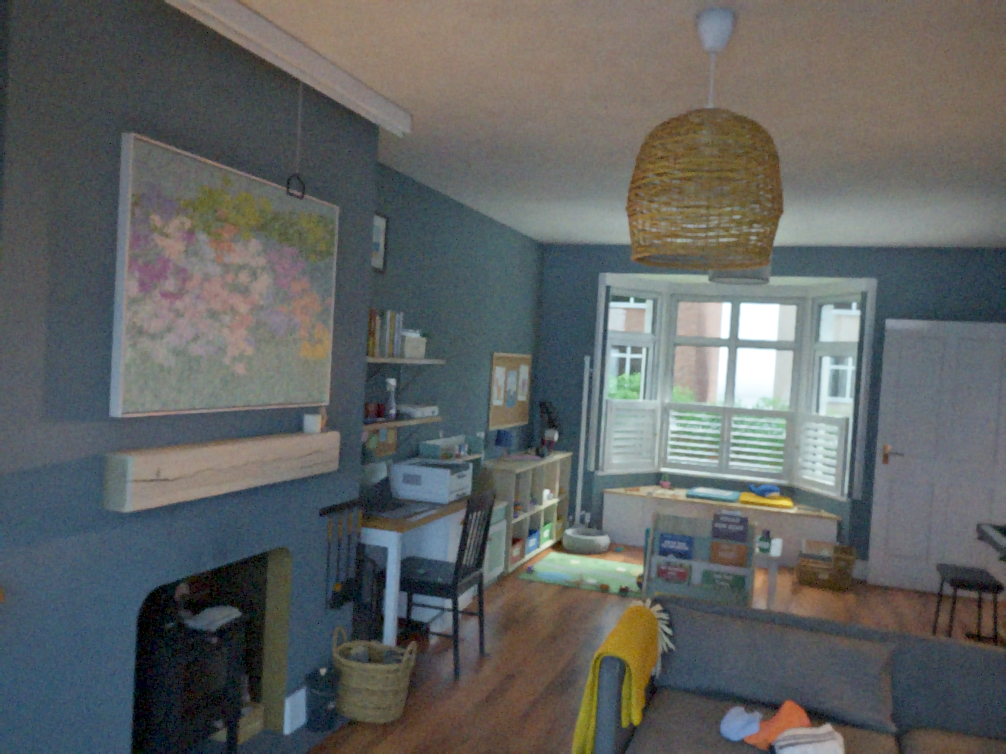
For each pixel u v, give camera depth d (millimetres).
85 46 2172
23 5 1998
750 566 4648
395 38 2674
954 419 5973
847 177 4170
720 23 2312
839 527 6431
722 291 7271
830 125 3325
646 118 3377
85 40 2171
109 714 2402
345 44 2753
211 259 2626
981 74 2684
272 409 3039
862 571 6314
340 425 3493
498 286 6242
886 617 5339
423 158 4303
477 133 3758
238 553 2909
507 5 2373
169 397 2493
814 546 6418
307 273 3128
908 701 2799
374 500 4194
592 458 7065
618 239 6695
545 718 3533
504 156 4157
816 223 5477
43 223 2089
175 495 2458
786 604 5503
